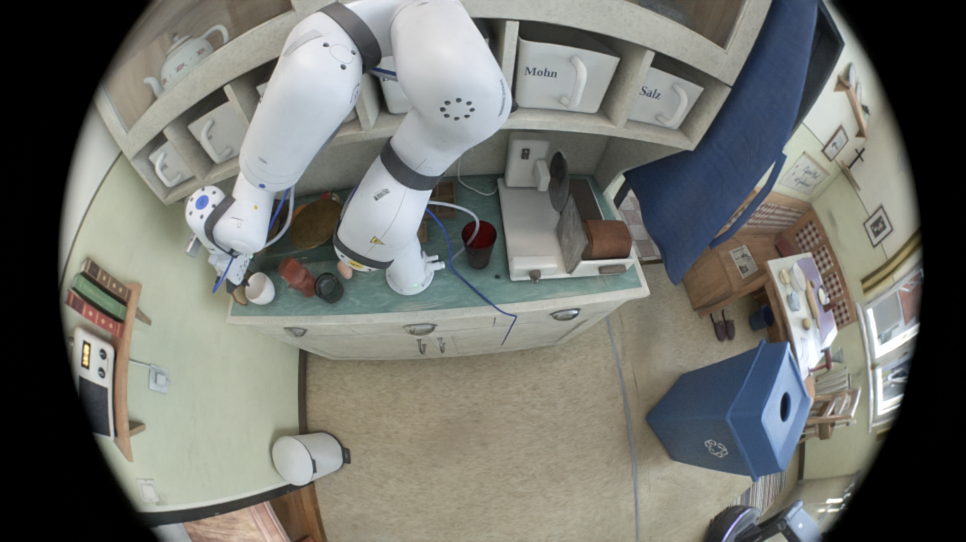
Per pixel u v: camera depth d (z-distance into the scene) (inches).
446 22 5.79
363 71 7.36
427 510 37.95
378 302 24.60
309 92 5.22
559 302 25.83
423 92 6.45
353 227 11.51
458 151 10.74
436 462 43.76
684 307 63.04
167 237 16.29
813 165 28.68
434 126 8.36
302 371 48.29
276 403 36.16
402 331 30.25
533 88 14.07
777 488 28.26
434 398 50.44
